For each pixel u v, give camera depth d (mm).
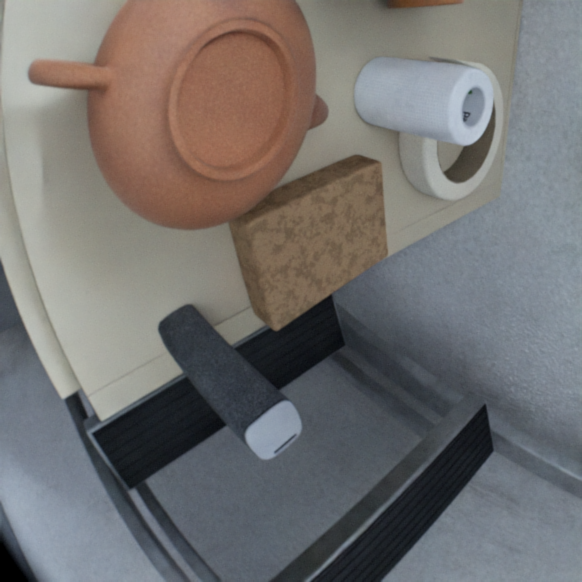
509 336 531
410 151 303
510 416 576
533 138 443
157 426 280
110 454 217
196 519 318
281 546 338
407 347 629
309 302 230
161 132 98
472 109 257
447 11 310
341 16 225
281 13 130
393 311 618
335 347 521
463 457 409
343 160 258
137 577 187
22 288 86
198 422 328
